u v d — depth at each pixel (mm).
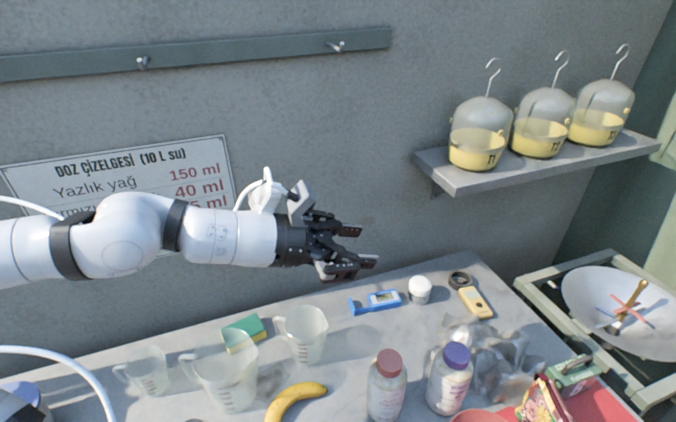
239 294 1059
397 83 864
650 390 832
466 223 1243
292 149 864
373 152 949
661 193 1186
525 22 894
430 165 927
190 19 652
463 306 998
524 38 918
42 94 637
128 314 961
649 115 1191
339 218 1033
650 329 1025
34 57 596
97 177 742
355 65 805
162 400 793
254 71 738
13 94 623
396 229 1139
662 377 1318
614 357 1460
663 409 1321
